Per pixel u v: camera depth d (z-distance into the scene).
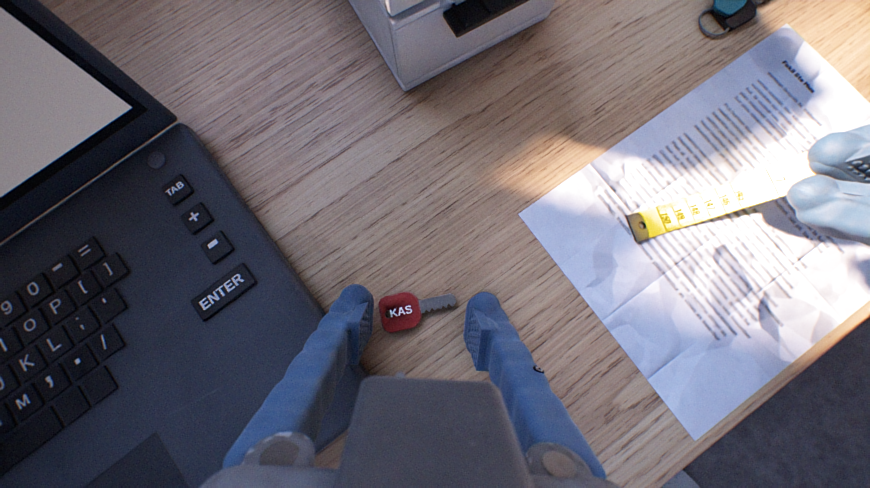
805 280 0.222
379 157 0.242
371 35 0.247
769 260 0.224
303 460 0.089
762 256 0.225
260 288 0.212
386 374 0.219
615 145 0.240
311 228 0.235
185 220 0.218
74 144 0.205
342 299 0.195
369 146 0.244
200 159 0.227
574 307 0.223
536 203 0.234
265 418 0.105
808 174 0.183
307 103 0.250
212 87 0.254
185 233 0.219
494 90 0.249
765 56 0.248
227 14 0.264
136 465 0.197
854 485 0.852
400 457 0.055
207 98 0.253
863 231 0.145
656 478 0.206
